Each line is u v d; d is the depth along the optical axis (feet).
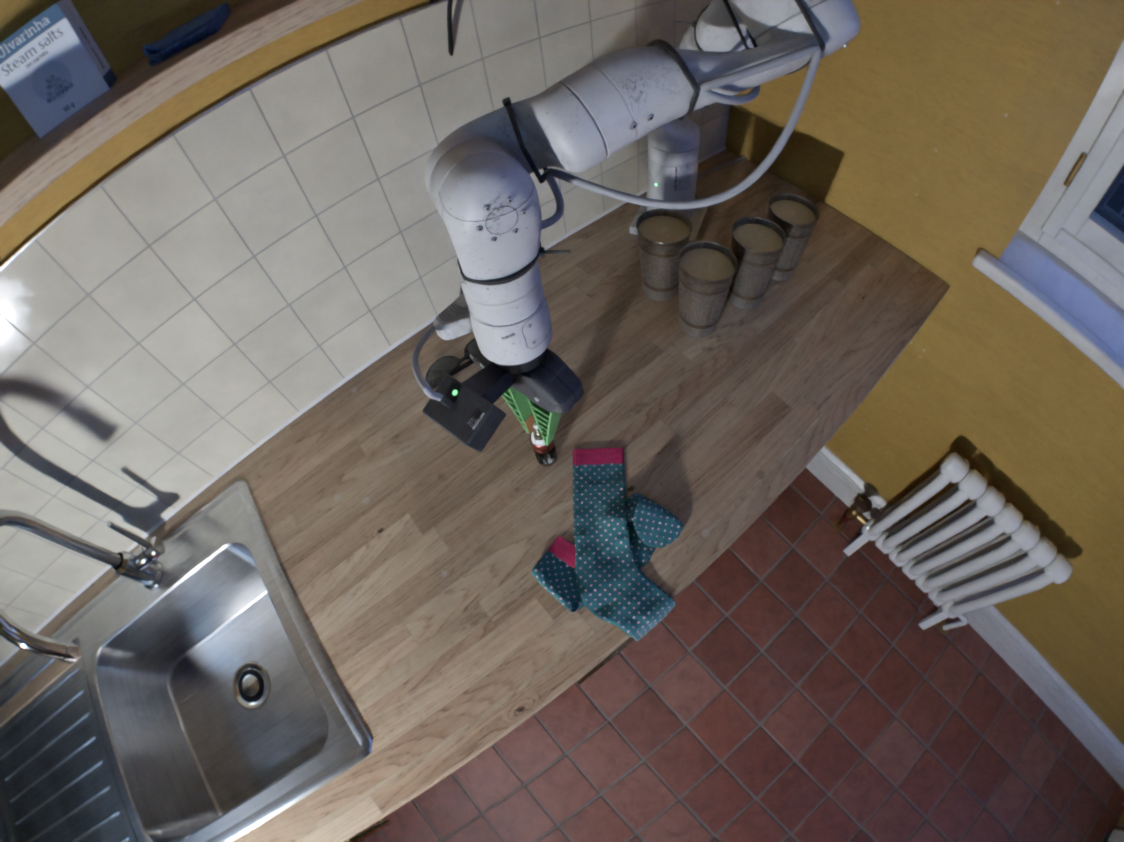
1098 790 2.624
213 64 0.898
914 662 3.921
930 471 3.653
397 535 2.211
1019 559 2.843
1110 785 2.596
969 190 2.174
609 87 1.003
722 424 2.330
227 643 2.493
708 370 2.497
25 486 1.605
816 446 2.207
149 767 1.769
